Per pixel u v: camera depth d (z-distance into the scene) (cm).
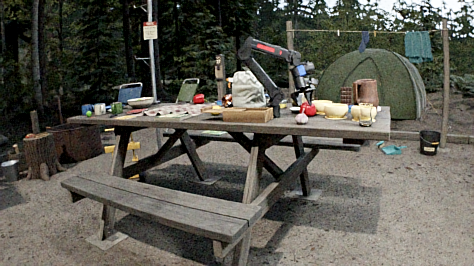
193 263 150.4
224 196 237.5
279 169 172.8
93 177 162.5
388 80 509.3
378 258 138.9
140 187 146.2
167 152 231.8
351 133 110.4
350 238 162.8
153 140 451.5
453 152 296.9
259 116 133.0
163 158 227.9
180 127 149.6
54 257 147.2
